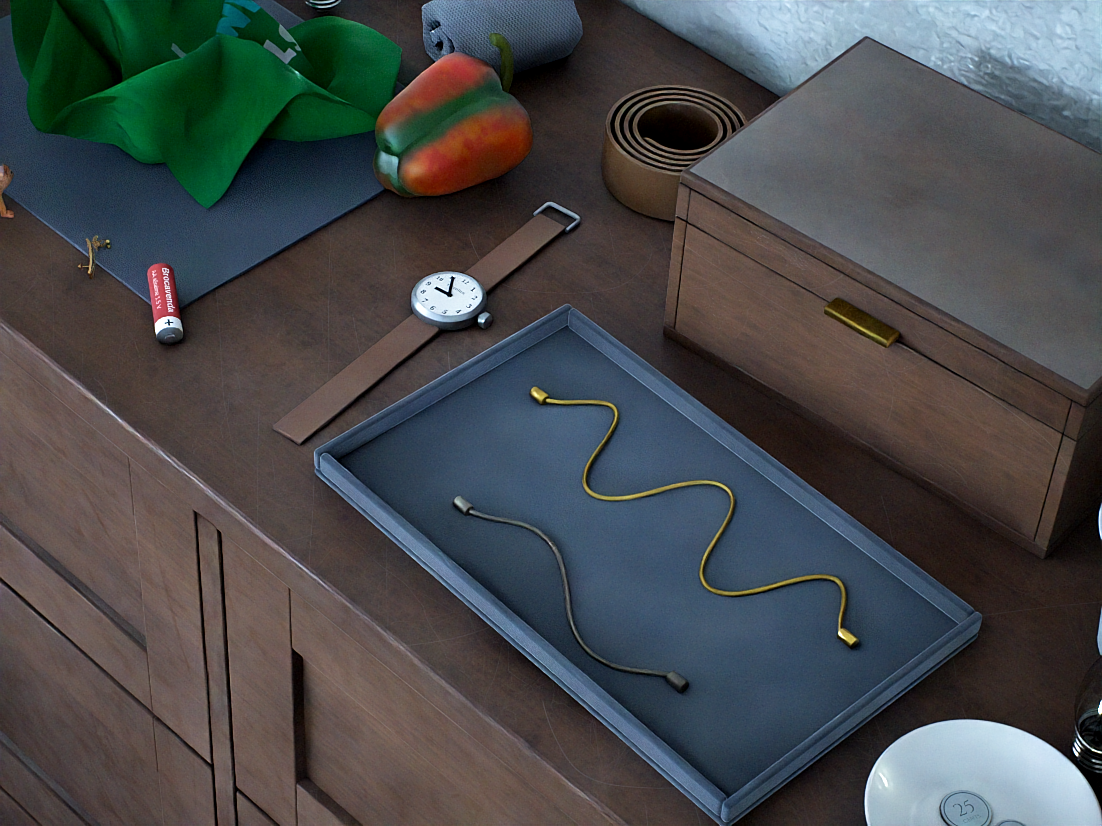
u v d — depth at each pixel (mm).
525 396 1341
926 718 1202
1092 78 1375
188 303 1386
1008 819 1149
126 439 1325
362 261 1421
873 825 1124
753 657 1217
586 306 1403
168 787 1556
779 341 1327
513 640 1218
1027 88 1412
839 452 1330
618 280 1421
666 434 1326
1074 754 1179
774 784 1158
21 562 1550
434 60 1540
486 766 1240
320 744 1385
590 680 1185
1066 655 1235
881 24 1470
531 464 1304
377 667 1273
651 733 1164
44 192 1447
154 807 1612
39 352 1354
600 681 1201
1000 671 1225
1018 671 1226
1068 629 1248
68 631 1550
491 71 1436
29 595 1567
